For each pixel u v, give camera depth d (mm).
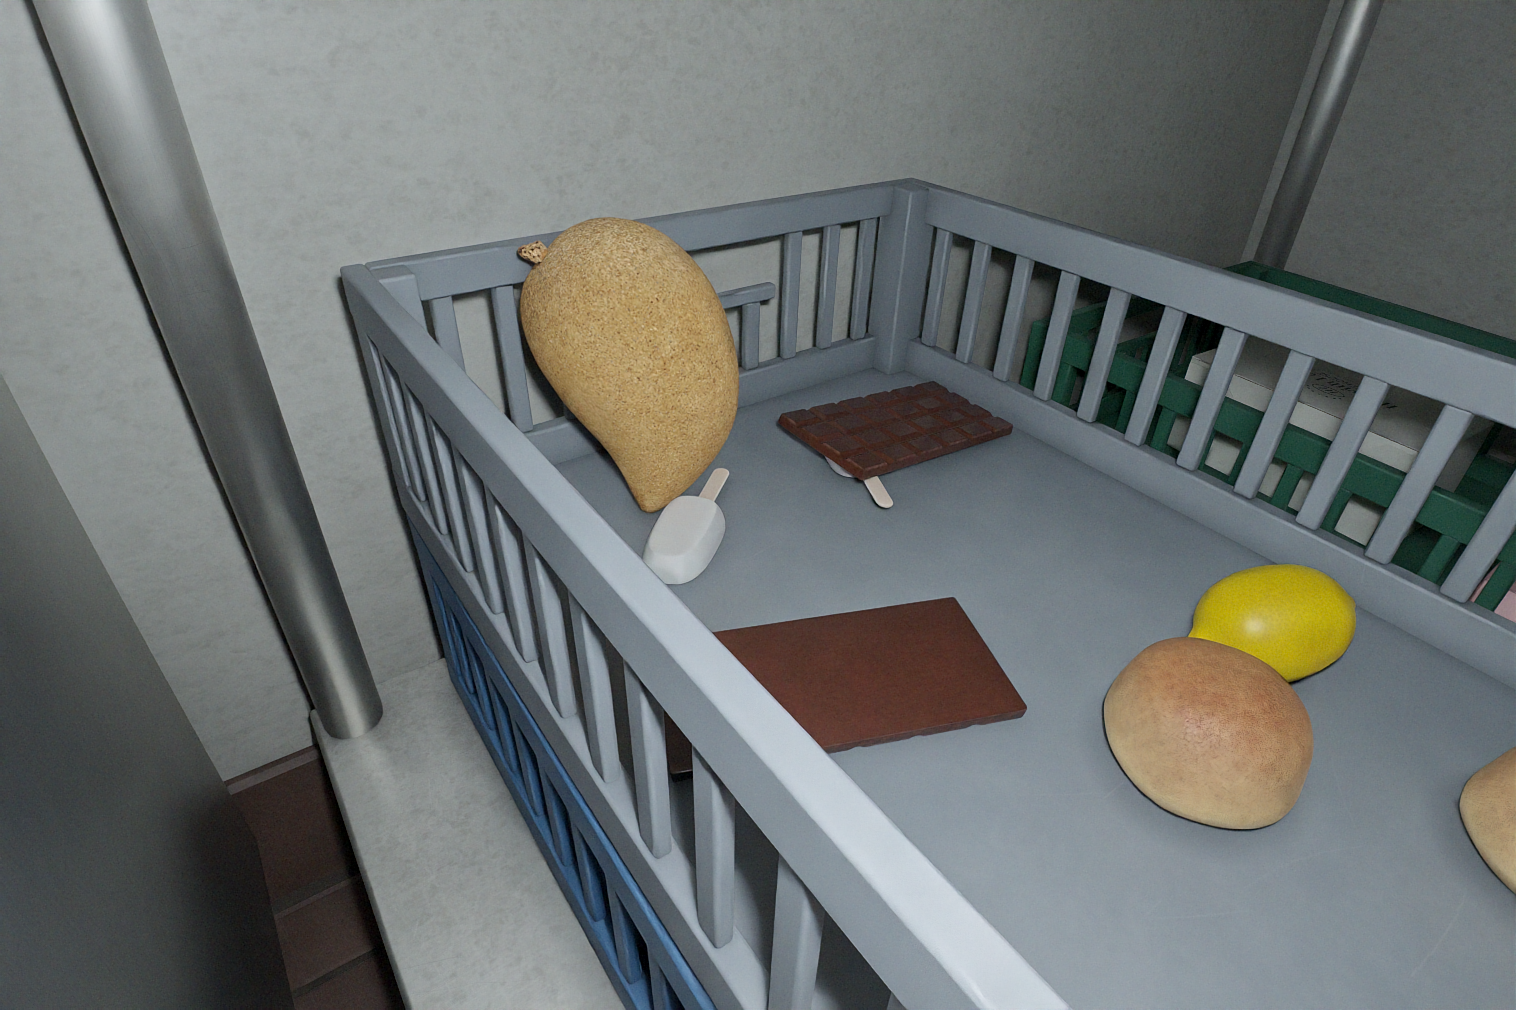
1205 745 298
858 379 638
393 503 570
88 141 327
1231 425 645
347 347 502
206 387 386
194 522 498
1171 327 466
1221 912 285
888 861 145
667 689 198
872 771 332
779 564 443
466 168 492
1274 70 956
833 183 659
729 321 665
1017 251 532
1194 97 888
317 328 486
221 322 376
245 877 517
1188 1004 259
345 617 495
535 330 412
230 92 408
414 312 407
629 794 290
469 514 336
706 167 586
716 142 581
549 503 235
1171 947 274
